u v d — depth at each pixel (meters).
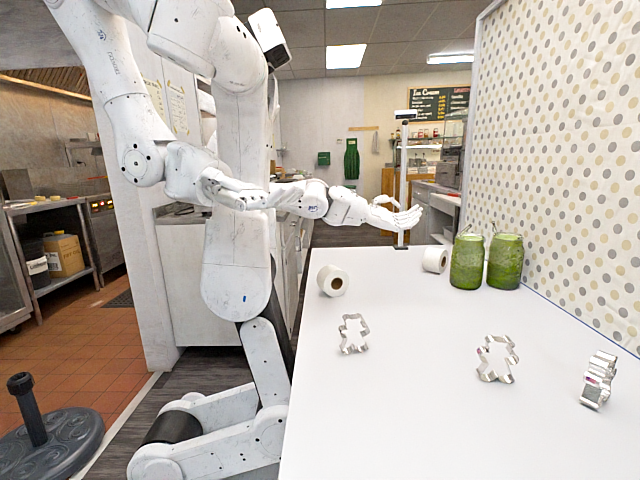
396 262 1.310
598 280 0.755
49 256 2.808
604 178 0.732
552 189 0.901
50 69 3.361
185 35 0.424
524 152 1.023
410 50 4.970
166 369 1.917
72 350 2.181
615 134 0.701
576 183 0.814
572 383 0.602
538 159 0.957
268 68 0.665
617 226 0.702
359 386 0.616
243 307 0.726
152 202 1.782
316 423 0.534
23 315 2.368
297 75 6.212
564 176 0.854
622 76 0.681
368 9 3.512
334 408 0.564
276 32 0.608
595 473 0.435
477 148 1.338
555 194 0.890
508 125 1.108
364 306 0.940
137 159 0.554
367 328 0.725
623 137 0.683
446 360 0.682
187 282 1.878
